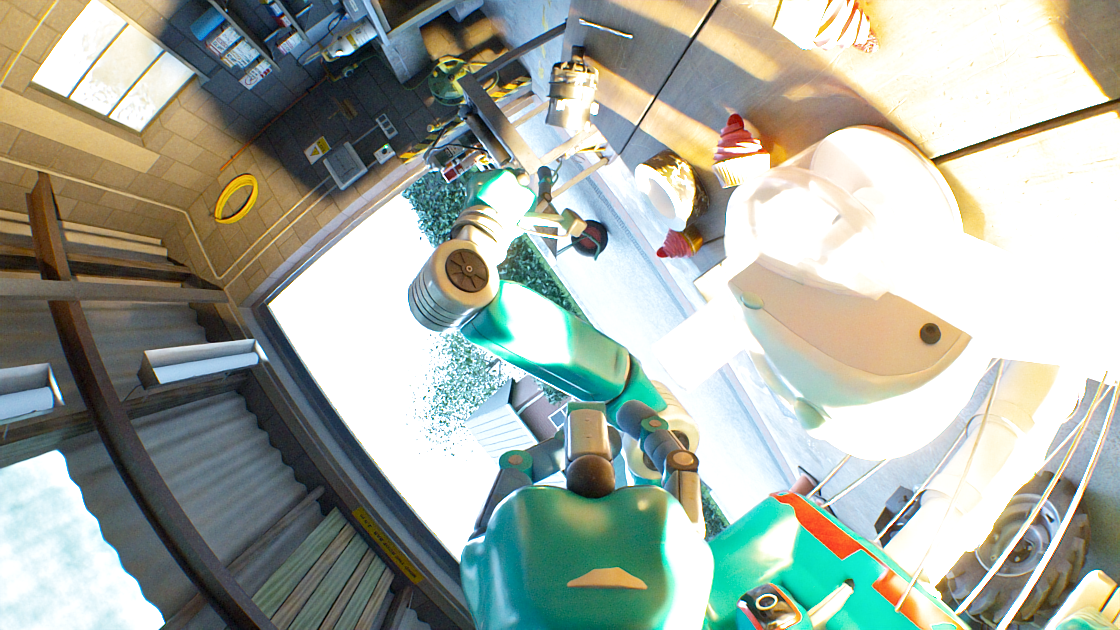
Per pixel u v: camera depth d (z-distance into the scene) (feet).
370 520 10.639
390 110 10.163
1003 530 3.069
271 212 10.027
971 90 0.602
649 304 15.491
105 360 5.936
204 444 7.860
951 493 1.359
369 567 9.868
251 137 9.620
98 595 3.375
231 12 5.516
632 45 1.696
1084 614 0.225
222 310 10.022
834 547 1.459
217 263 9.941
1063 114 0.410
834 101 1.019
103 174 6.072
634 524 0.387
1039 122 0.481
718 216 2.115
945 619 0.890
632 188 9.972
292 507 9.563
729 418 15.290
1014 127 0.549
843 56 0.878
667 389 1.772
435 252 1.211
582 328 1.463
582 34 1.964
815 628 1.278
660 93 1.802
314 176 10.086
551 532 0.380
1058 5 0.272
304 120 9.957
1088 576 0.314
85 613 2.917
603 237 14.098
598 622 0.319
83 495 4.088
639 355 24.112
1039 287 0.682
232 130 8.791
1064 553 2.019
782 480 13.678
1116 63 0.218
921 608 0.993
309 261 11.282
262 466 9.357
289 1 6.603
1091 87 0.307
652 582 0.351
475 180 1.463
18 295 3.251
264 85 8.346
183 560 5.038
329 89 9.966
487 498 0.546
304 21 7.457
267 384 10.245
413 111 10.230
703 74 1.457
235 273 10.013
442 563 11.541
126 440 4.756
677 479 0.571
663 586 0.351
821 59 0.952
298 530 9.132
